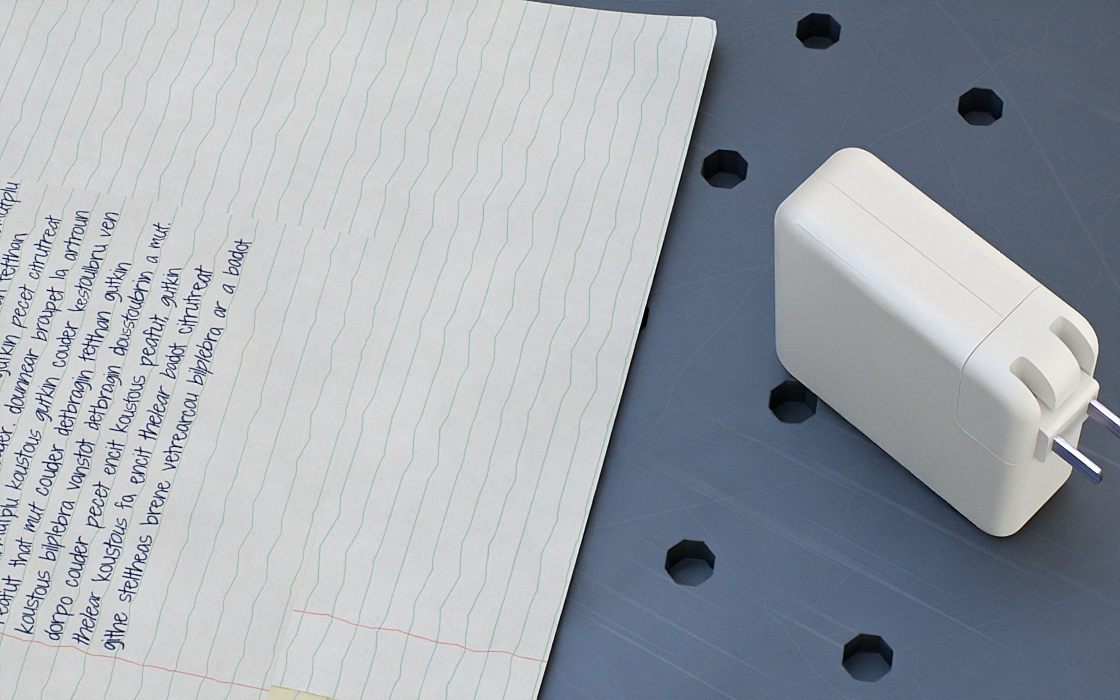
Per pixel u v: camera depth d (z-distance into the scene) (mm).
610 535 659
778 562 652
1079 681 631
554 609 647
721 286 689
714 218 699
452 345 686
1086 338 587
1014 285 592
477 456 670
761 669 639
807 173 703
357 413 679
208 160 718
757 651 641
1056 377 584
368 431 676
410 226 704
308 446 675
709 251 694
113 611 657
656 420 673
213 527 666
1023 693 631
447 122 718
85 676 650
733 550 654
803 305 632
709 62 713
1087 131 703
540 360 681
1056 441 595
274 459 674
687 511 660
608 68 721
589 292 689
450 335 687
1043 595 642
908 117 709
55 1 748
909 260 597
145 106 728
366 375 684
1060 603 641
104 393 686
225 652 650
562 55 725
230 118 724
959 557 649
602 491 665
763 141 709
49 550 667
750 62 721
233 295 697
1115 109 706
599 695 639
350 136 718
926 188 698
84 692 648
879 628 642
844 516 656
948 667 636
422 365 684
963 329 588
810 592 648
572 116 716
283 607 654
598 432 669
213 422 680
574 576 654
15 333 697
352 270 698
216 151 720
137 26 741
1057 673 633
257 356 688
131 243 707
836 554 652
